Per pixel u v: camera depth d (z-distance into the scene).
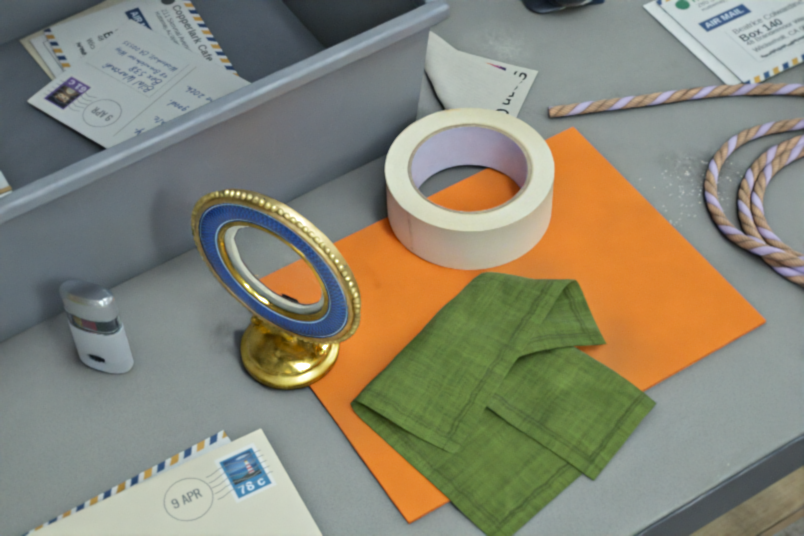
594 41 1.121
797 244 0.991
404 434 0.901
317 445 0.903
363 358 0.939
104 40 1.123
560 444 0.893
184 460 0.897
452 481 0.879
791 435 0.898
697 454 0.891
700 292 0.964
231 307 0.971
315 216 1.019
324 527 0.867
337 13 1.078
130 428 0.915
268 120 0.949
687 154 1.045
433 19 0.955
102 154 0.881
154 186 0.932
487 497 0.873
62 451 0.905
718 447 0.894
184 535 0.859
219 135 0.932
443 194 1.024
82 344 0.925
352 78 0.967
